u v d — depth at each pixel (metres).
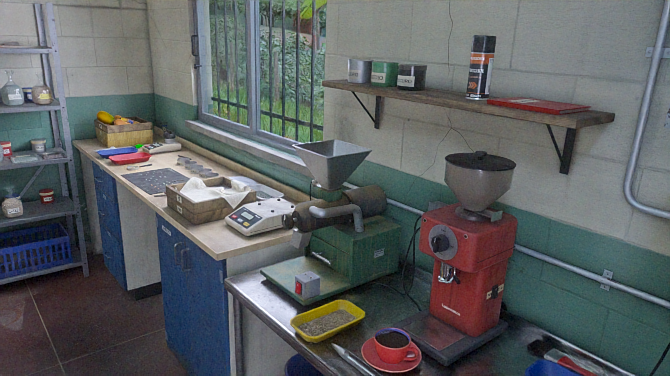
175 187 2.201
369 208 1.794
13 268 3.169
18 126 3.282
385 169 1.922
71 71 3.392
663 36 1.115
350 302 1.599
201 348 2.174
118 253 3.062
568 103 1.289
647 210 1.200
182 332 2.344
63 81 3.378
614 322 1.328
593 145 1.292
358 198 1.769
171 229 2.214
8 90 2.941
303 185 2.389
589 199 1.324
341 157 1.588
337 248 1.775
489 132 1.530
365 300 1.684
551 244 1.432
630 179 1.221
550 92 1.357
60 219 3.599
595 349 1.383
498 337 1.502
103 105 3.578
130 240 3.040
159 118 3.775
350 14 1.926
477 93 1.393
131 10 3.529
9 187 3.343
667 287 1.212
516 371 1.351
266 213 2.022
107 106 3.597
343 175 1.673
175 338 2.446
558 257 1.422
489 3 1.455
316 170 1.669
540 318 1.502
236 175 2.785
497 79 1.477
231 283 1.766
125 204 2.961
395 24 1.754
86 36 3.393
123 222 2.982
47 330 2.836
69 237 3.652
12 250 3.137
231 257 1.857
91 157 3.100
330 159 1.561
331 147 1.796
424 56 1.677
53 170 3.485
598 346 1.375
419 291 1.755
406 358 1.338
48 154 3.170
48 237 3.523
